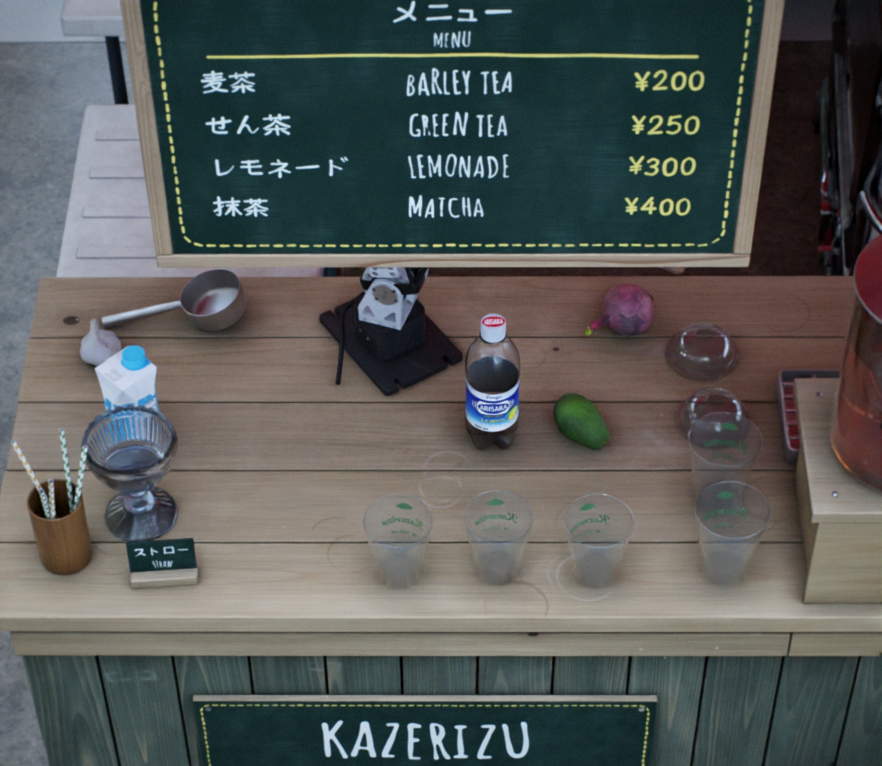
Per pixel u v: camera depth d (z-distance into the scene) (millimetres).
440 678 2965
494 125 2116
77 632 2868
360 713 3008
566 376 3090
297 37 2039
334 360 3115
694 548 2886
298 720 3021
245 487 2962
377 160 2151
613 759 3088
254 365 3110
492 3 2008
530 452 2998
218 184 2176
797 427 3016
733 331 3145
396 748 3071
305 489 2959
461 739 3053
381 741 3058
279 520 2924
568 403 2978
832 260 4323
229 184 2176
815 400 2806
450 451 3001
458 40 2040
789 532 2902
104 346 3081
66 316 3177
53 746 3096
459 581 2854
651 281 3213
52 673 2964
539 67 2063
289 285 3215
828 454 2746
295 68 2066
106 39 3902
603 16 2018
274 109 2104
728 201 2187
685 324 3155
